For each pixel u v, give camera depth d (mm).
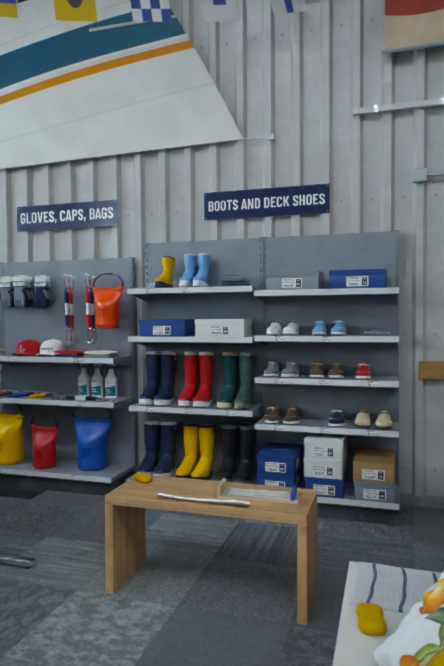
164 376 3839
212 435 3759
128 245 4144
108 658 2010
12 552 2914
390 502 3222
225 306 3842
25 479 3995
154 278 3994
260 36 3799
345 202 3665
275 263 3728
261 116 3814
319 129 3700
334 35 3653
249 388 3667
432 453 3553
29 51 4222
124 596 2448
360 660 1440
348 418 3617
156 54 3942
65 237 4302
